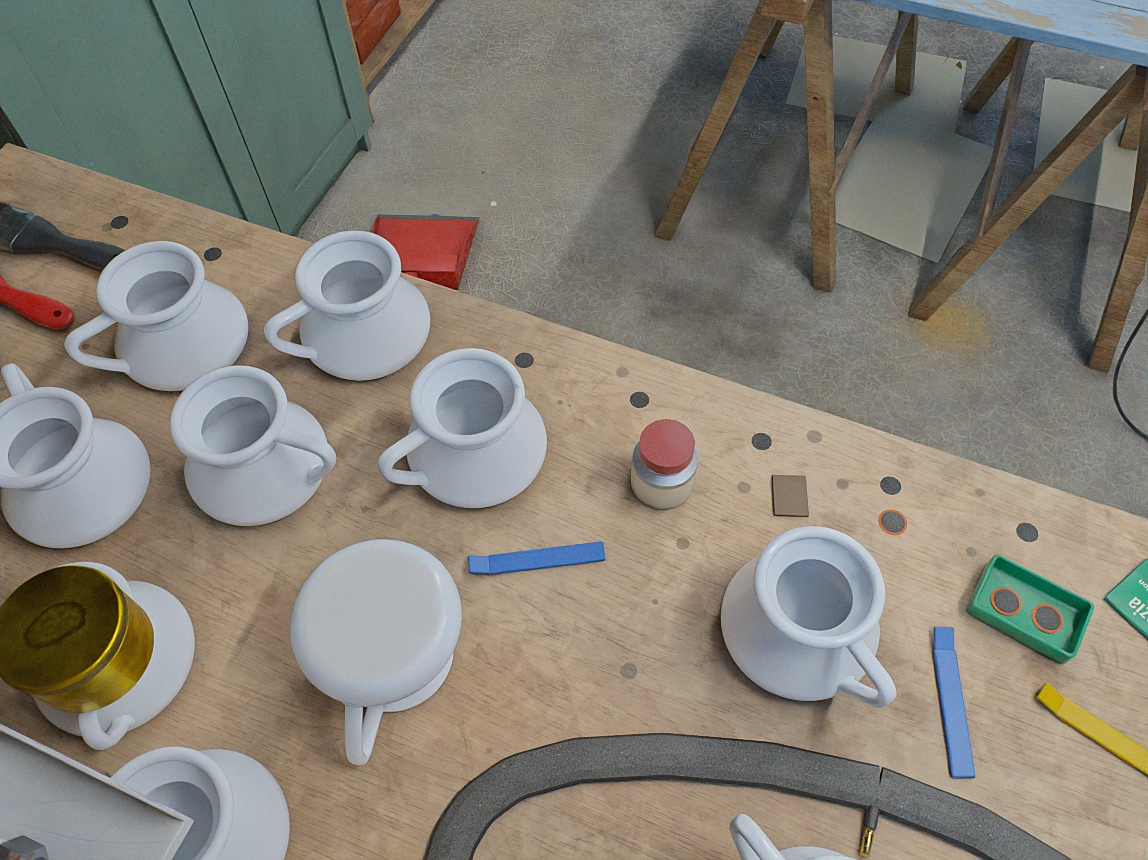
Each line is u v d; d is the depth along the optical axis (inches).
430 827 28.13
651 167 91.41
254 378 31.95
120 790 14.41
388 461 30.34
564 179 90.74
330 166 86.08
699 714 29.72
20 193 41.67
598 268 85.04
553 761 28.64
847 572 28.70
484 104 96.27
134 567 32.51
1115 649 30.60
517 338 37.27
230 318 36.04
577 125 94.52
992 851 27.25
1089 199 88.50
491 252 86.17
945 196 88.88
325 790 28.71
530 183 90.53
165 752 25.52
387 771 28.97
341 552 28.56
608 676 30.38
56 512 31.43
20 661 24.49
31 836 14.58
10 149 43.09
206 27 65.60
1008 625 30.33
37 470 34.23
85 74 57.77
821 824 28.03
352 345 34.84
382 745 29.37
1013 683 30.09
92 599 25.33
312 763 29.12
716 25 102.19
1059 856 27.18
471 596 31.82
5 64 52.13
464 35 101.89
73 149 58.41
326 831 28.11
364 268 36.81
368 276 38.05
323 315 34.57
